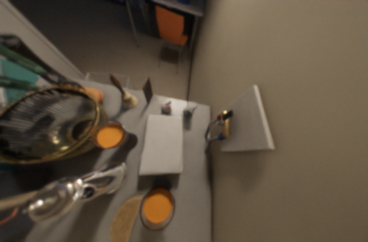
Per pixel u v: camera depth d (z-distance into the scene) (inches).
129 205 11.15
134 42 75.39
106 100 16.57
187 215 12.63
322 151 4.89
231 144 10.95
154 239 11.22
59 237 9.99
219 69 19.51
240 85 12.14
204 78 29.75
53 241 9.82
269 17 9.52
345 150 4.26
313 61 5.79
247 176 8.93
